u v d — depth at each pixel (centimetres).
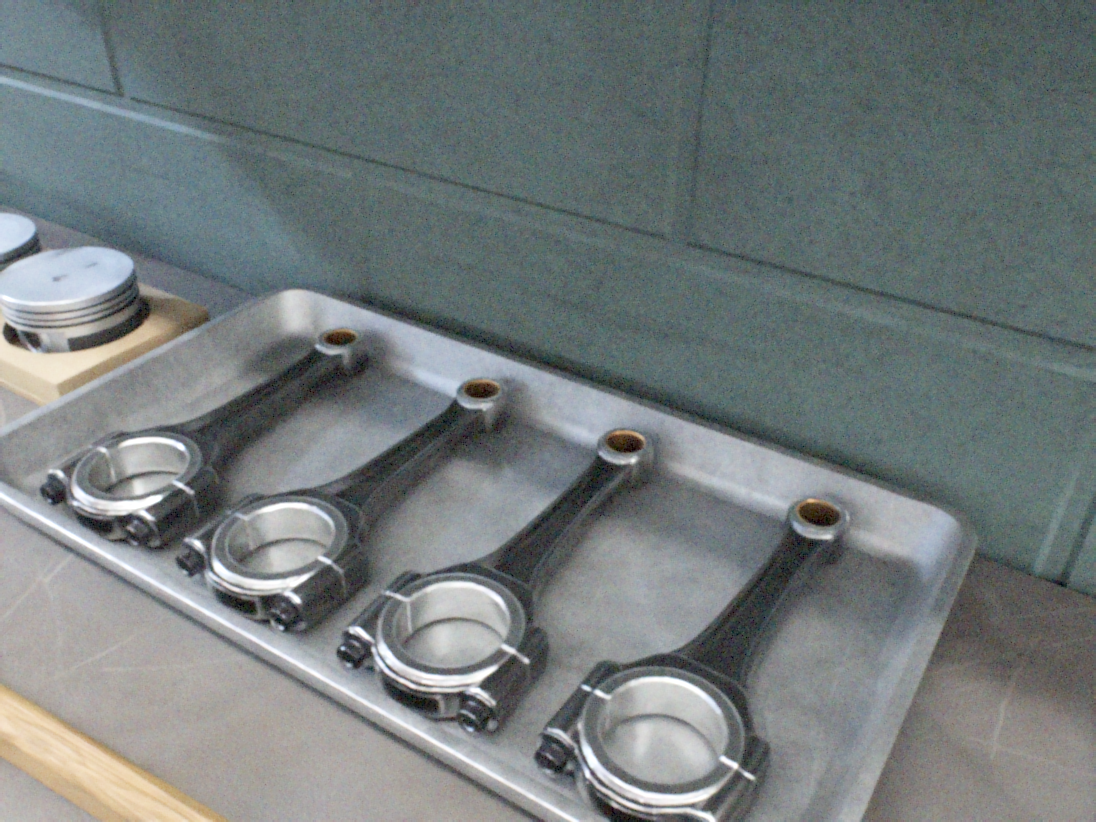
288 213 62.2
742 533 46.3
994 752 36.7
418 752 36.2
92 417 50.6
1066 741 37.1
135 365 52.3
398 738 36.7
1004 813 34.6
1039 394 42.1
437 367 56.2
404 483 47.2
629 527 46.5
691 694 36.2
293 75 56.5
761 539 45.9
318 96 56.2
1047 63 36.3
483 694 35.7
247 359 57.9
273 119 59.0
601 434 51.7
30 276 56.2
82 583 43.1
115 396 51.5
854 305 44.9
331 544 42.0
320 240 61.7
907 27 38.2
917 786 35.4
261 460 50.2
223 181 64.1
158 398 53.6
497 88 49.5
